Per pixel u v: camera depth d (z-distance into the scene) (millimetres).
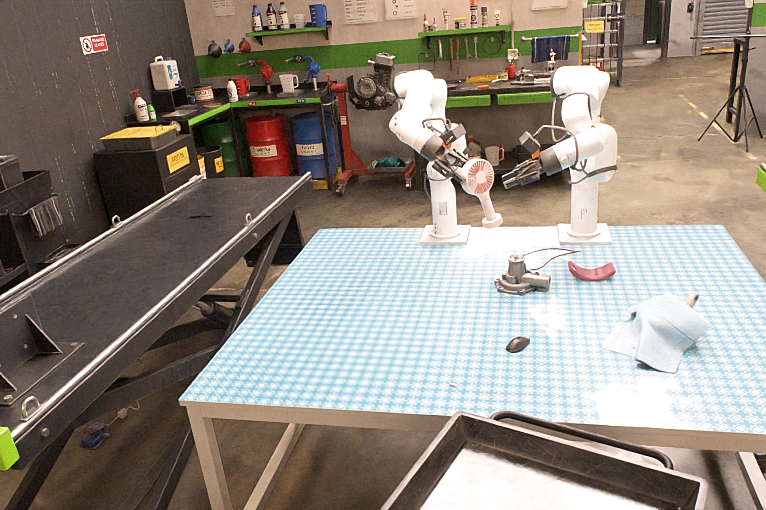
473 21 5512
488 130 5993
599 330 1810
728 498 2181
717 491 2214
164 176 4769
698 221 4472
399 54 5896
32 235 3507
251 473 2513
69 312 2095
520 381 1619
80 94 4744
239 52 6219
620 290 2020
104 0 5008
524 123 5896
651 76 10200
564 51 5499
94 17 4892
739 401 1470
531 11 5511
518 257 2076
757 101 6330
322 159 6012
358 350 1829
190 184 3413
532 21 5541
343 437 2664
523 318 1912
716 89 8746
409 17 5745
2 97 4056
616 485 1107
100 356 1762
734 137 6165
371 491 2364
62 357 1809
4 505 2473
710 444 1413
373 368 1736
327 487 2404
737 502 2162
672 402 1488
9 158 3530
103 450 2729
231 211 2943
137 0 5416
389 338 1876
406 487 1095
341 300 2134
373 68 5532
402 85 2204
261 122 5963
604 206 4921
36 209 3457
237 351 1887
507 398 1559
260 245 3710
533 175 1856
